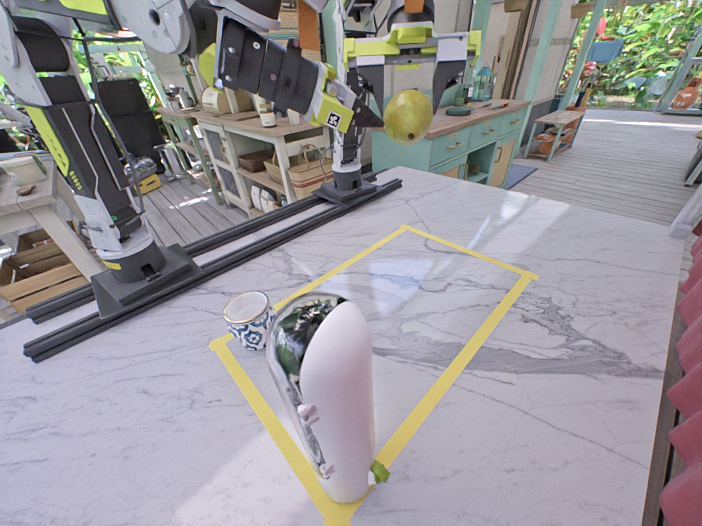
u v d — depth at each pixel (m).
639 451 0.318
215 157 2.545
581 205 2.477
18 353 0.489
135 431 0.369
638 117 5.201
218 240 0.733
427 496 0.297
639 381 0.384
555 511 0.281
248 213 2.500
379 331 0.481
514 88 3.280
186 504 0.304
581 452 0.321
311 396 0.154
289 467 0.326
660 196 2.529
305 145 1.581
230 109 2.140
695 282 0.492
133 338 0.501
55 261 1.645
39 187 1.230
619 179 2.897
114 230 0.487
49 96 0.363
